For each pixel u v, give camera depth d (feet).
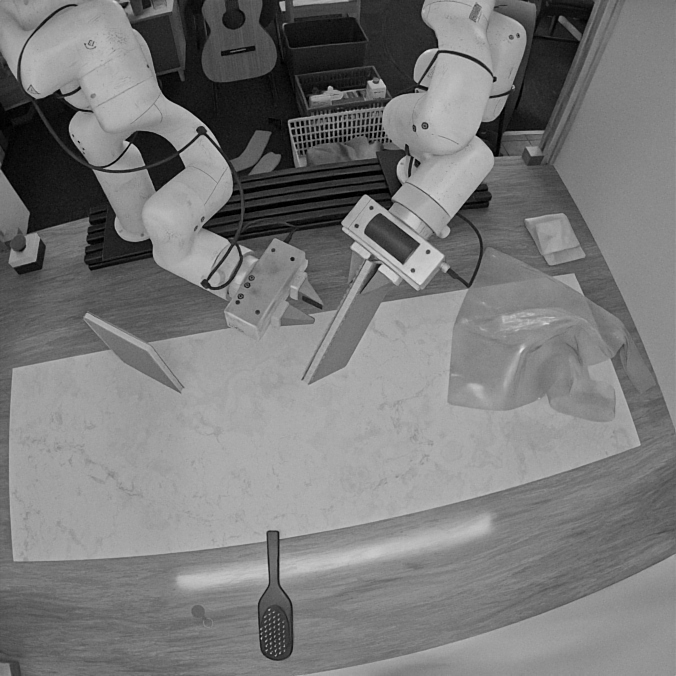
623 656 1.192
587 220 3.424
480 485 2.600
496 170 3.645
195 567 2.363
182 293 3.080
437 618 2.282
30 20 1.339
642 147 2.590
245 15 6.286
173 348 2.907
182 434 2.679
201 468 2.600
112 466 2.574
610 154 2.939
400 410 2.782
